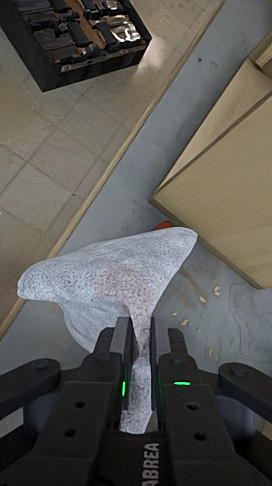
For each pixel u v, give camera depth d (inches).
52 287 6.21
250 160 10.37
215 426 2.59
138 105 56.81
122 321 5.42
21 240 43.17
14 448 3.58
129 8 53.42
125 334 4.90
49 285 6.27
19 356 11.56
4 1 45.09
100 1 52.07
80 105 52.02
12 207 43.76
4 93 47.26
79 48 48.00
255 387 3.48
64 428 2.55
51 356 11.99
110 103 54.49
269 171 10.33
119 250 7.25
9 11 45.40
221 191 12.21
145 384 5.56
